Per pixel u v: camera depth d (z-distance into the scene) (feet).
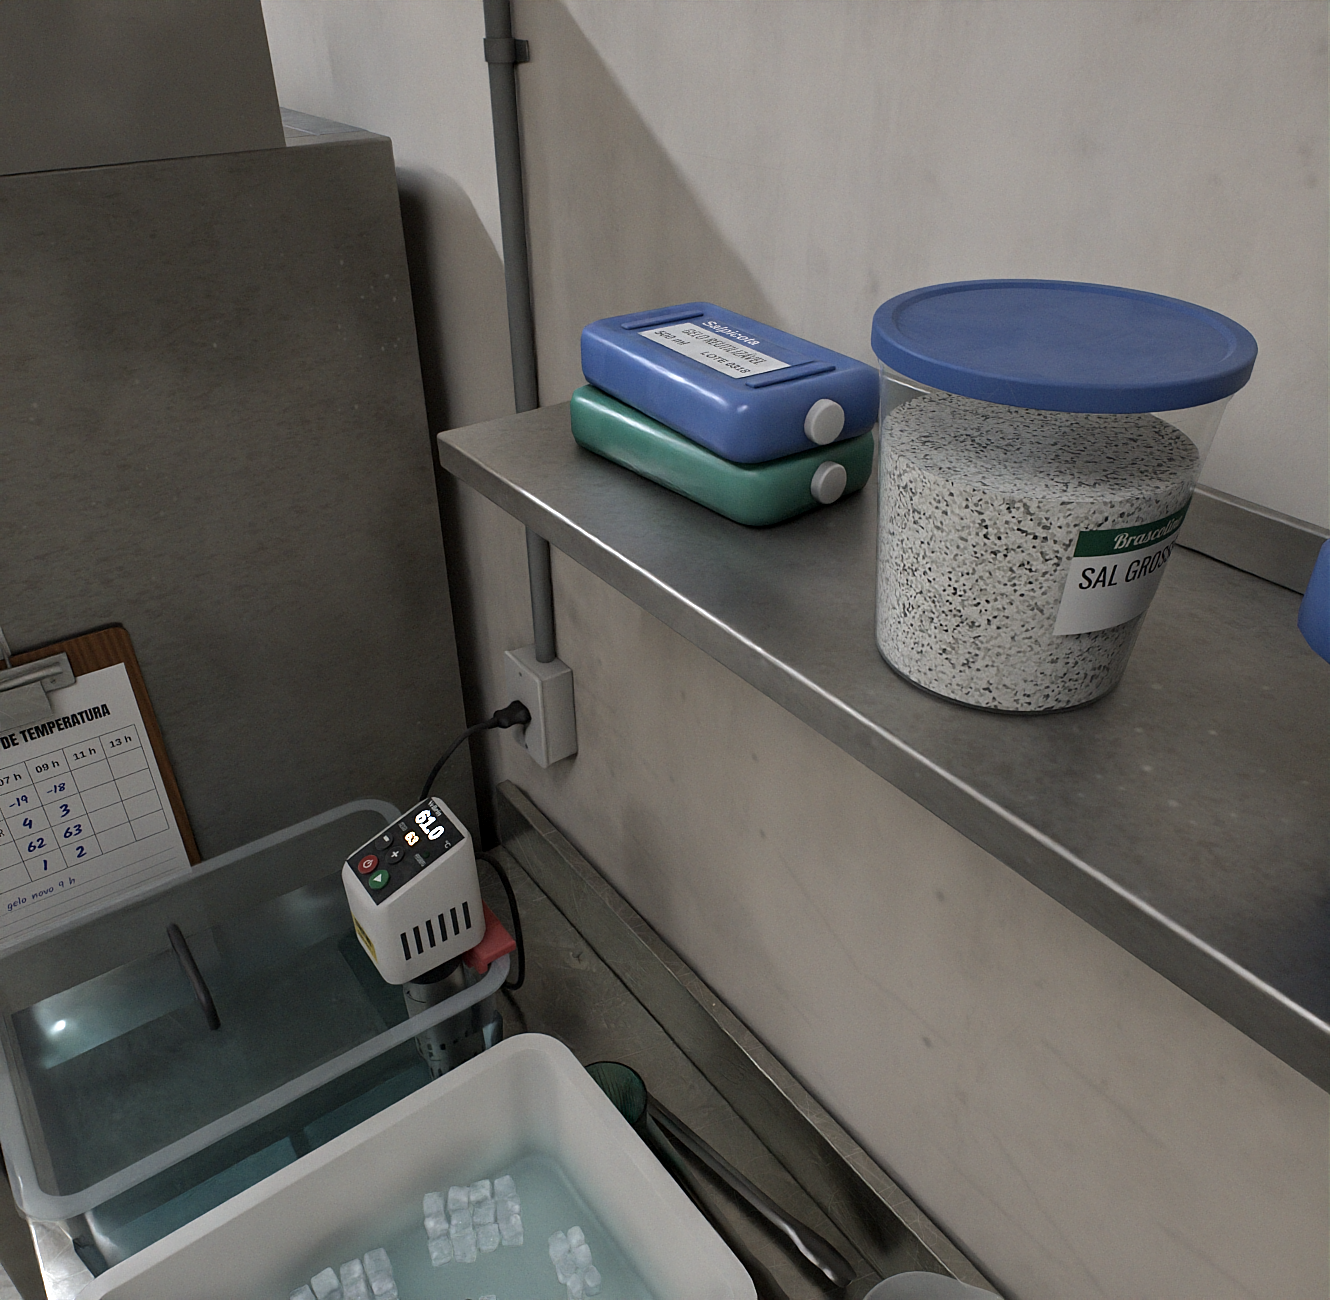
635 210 2.656
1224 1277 2.211
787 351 1.860
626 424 1.920
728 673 2.995
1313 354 1.505
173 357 3.186
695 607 1.581
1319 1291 2.025
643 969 3.893
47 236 2.872
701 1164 3.480
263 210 3.153
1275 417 1.574
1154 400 1.079
